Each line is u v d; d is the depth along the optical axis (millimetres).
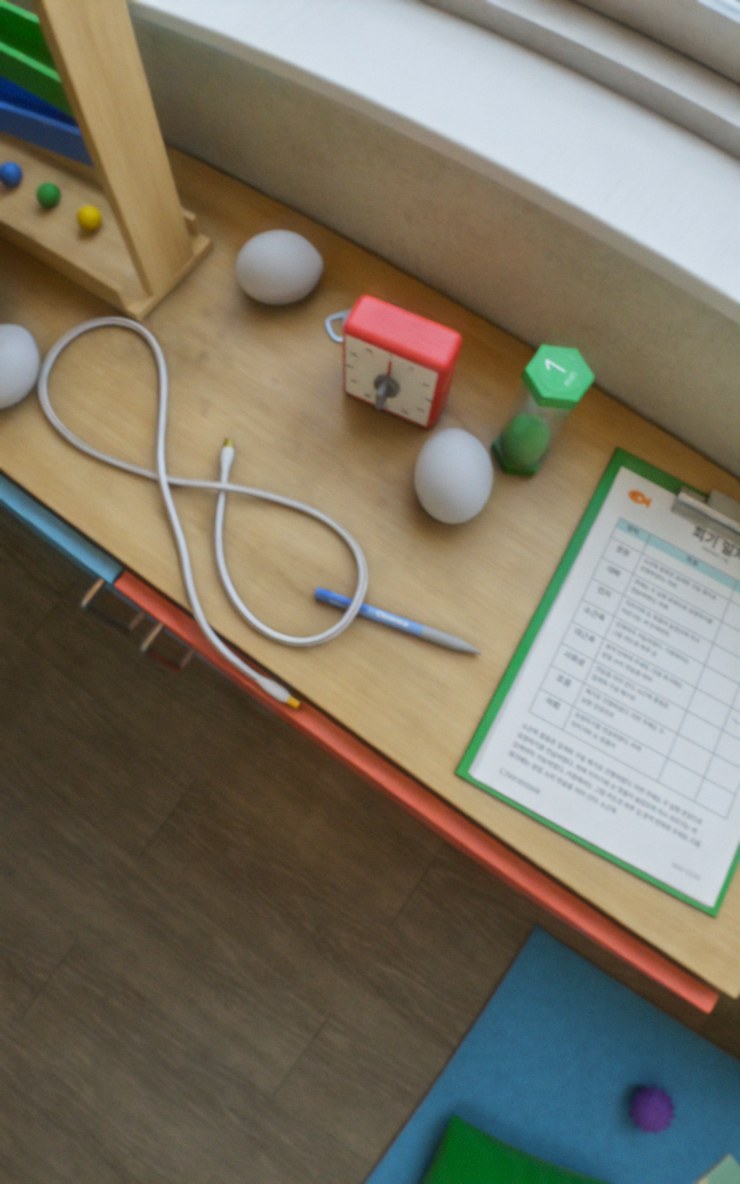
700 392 535
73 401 576
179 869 1213
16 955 1160
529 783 495
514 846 487
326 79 471
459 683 518
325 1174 1074
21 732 1272
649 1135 1093
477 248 557
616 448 575
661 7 439
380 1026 1149
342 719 508
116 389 580
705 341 490
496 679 520
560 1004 1157
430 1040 1144
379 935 1192
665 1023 1150
